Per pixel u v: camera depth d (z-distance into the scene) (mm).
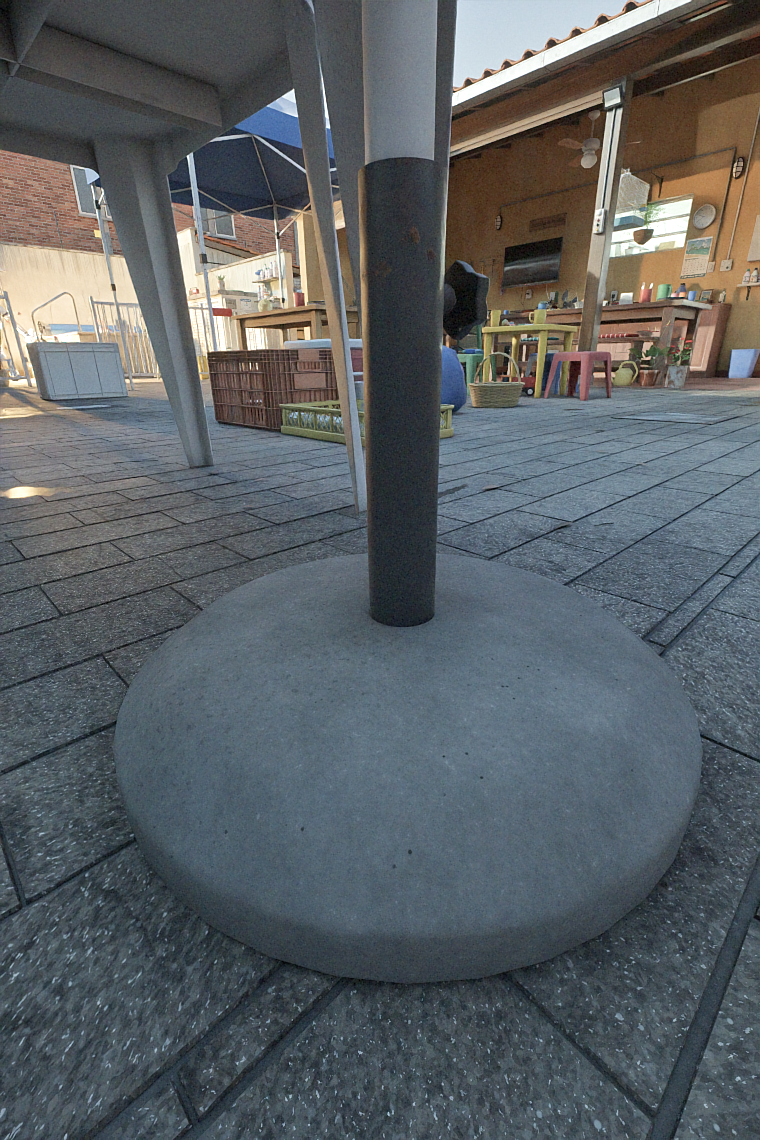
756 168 5865
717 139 6038
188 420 1341
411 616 363
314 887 225
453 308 336
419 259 278
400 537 340
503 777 250
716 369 6669
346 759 261
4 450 1711
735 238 6169
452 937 216
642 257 6920
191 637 381
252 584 470
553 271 7458
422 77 254
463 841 231
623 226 4795
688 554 733
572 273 7625
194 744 280
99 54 756
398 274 280
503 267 8314
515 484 1152
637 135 6586
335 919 218
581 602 426
